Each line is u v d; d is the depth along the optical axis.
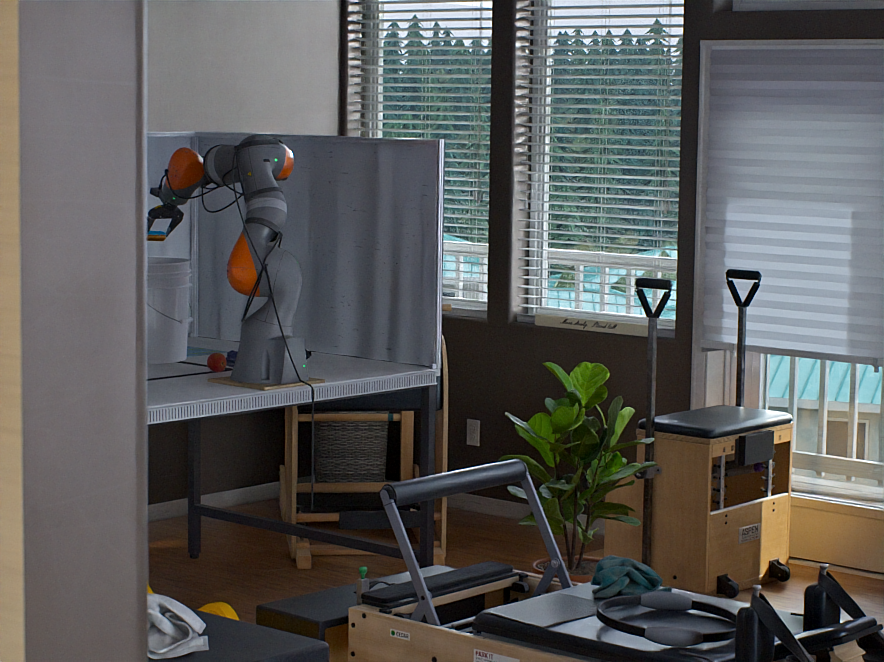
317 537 7.671
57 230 1.121
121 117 1.149
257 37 9.094
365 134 9.619
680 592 5.560
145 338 1.180
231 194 7.921
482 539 8.594
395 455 9.476
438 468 8.262
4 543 1.133
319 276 7.642
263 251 6.733
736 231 8.139
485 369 9.079
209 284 8.057
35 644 1.135
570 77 8.752
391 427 9.478
